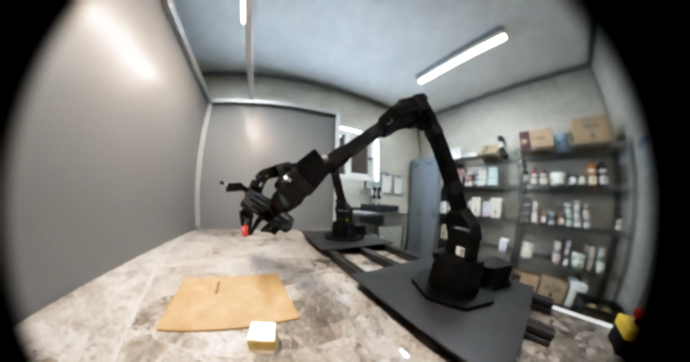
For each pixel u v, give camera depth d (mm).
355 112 2170
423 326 189
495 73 861
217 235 857
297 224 1265
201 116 844
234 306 269
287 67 1527
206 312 228
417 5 537
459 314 194
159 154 483
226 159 1030
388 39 999
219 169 1018
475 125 1591
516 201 1171
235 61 1269
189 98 617
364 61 1389
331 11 750
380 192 1951
